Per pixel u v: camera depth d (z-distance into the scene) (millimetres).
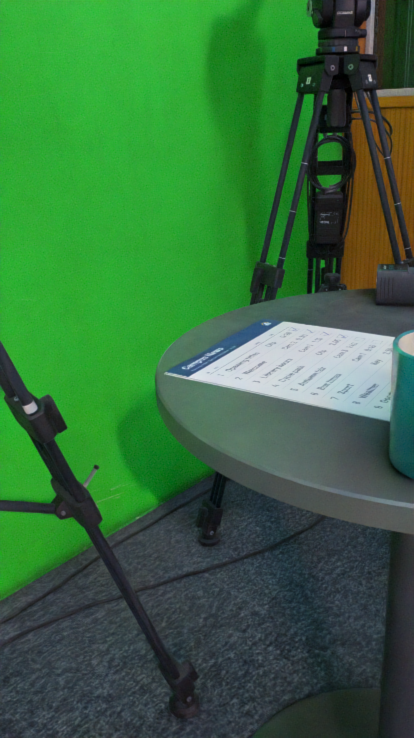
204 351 768
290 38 1813
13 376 802
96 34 1370
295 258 2048
